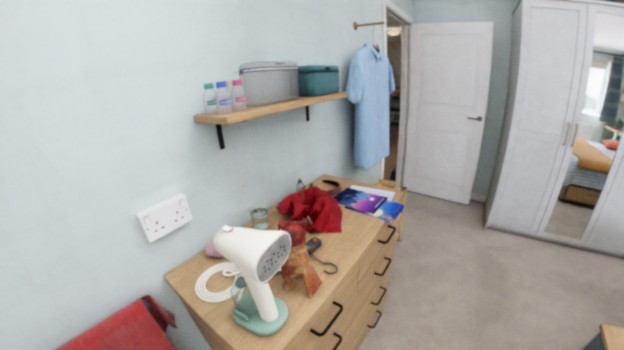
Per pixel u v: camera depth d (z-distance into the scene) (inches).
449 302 55.42
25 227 12.98
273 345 17.53
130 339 19.14
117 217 20.20
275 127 37.37
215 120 23.11
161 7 19.39
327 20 42.62
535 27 51.21
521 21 53.34
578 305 43.55
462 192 98.96
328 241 30.55
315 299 22.12
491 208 78.10
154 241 23.97
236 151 32.00
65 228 15.96
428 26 83.39
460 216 91.83
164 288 25.47
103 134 18.02
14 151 11.86
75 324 16.44
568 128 53.79
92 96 16.51
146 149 21.89
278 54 34.54
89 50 15.27
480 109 83.29
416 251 75.86
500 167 75.21
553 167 60.93
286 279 22.70
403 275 66.75
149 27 19.10
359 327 38.85
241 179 33.64
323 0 40.30
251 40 29.90
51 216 14.86
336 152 54.94
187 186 26.72
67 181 15.85
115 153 19.28
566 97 52.65
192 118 25.67
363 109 48.72
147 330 20.60
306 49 39.53
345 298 28.46
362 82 45.86
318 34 41.32
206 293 22.43
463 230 83.17
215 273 25.51
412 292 60.47
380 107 57.57
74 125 15.70
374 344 47.52
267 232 16.14
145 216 21.65
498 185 74.18
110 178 19.21
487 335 44.31
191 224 27.91
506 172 71.18
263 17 30.48
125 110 19.33
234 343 17.56
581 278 50.96
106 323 17.50
